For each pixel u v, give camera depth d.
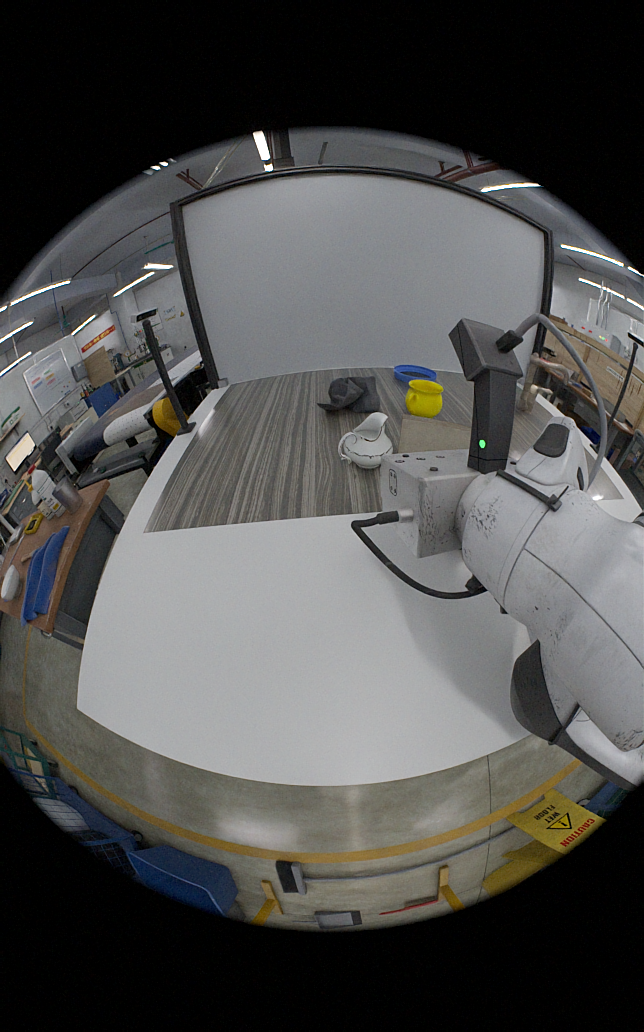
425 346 0.868
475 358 0.112
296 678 0.284
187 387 1.156
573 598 0.064
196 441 0.664
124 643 0.306
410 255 0.520
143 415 0.821
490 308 0.650
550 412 0.735
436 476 0.152
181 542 0.432
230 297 0.653
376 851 0.356
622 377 0.669
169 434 1.081
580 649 0.054
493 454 0.143
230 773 0.197
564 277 1.566
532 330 0.671
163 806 0.432
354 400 0.626
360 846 0.386
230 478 0.532
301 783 0.194
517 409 0.713
